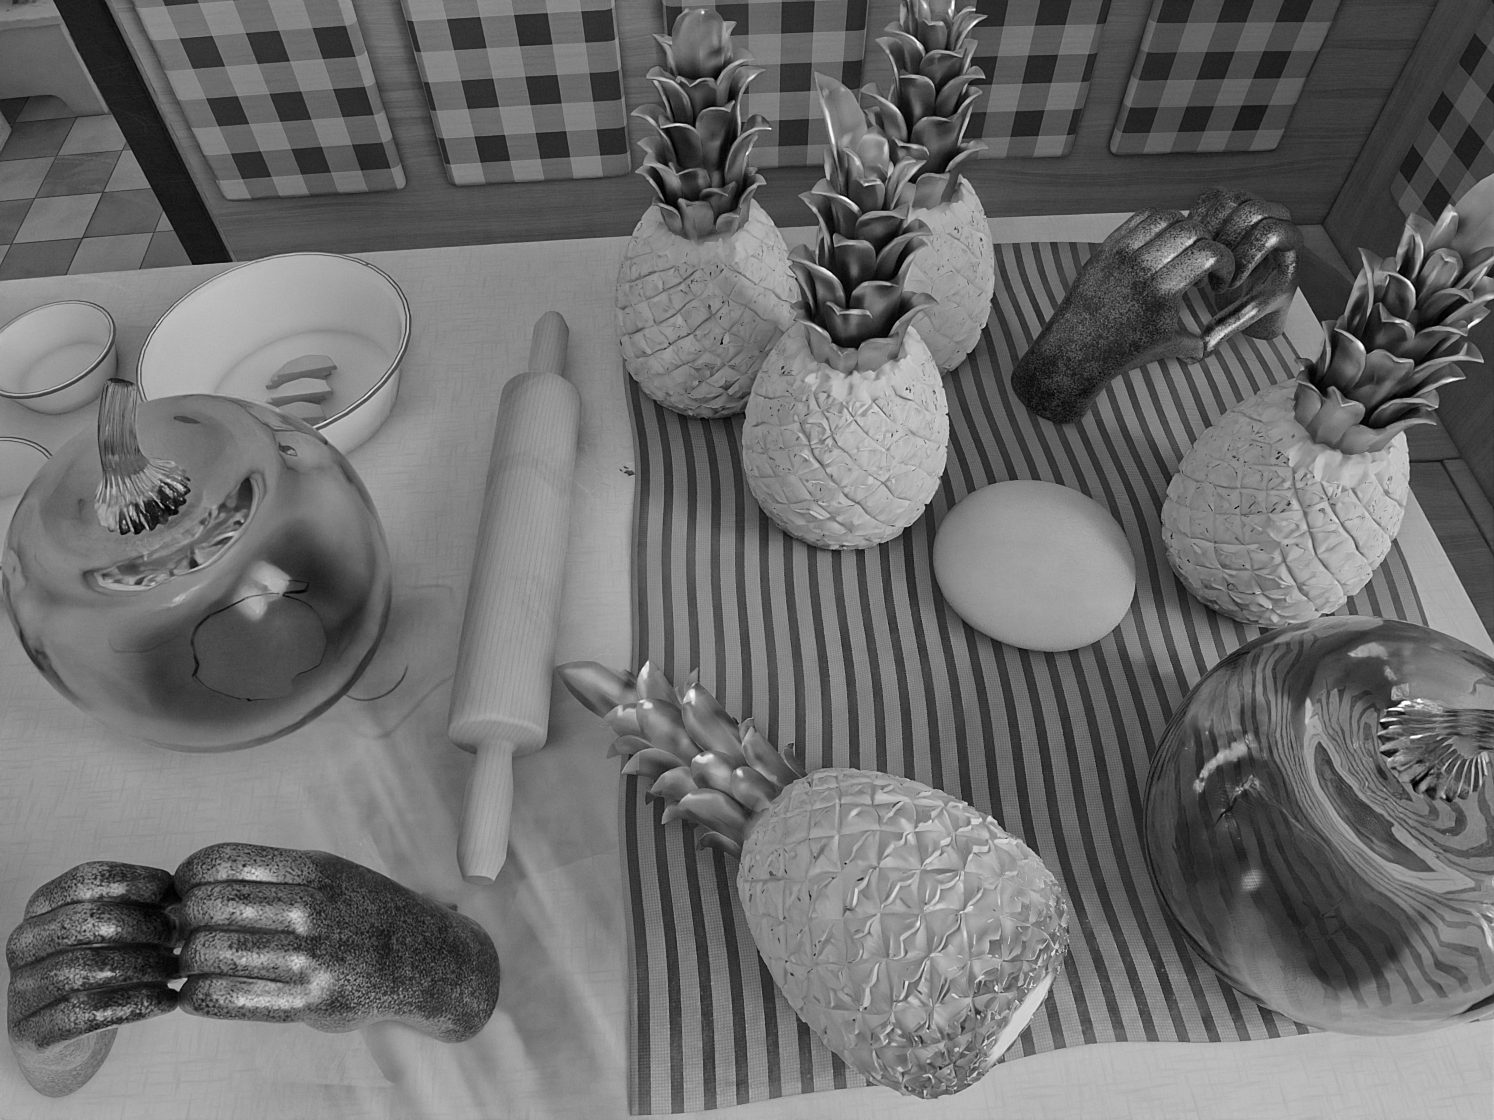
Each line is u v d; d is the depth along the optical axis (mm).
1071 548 638
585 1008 529
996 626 627
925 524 702
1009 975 422
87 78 2218
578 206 1288
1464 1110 498
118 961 423
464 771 602
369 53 1099
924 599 668
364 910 468
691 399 709
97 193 2125
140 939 435
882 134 501
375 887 484
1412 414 527
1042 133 1230
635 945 546
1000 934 425
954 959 420
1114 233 702
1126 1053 516
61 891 431
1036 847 577
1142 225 683
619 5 1082
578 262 852
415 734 615
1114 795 594
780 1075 510
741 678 636
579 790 596
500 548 624
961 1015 416
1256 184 1342
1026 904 437
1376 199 1284
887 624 658
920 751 609
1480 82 1062
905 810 467
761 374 626
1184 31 1132
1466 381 1154
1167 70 1171
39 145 2228
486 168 1207
